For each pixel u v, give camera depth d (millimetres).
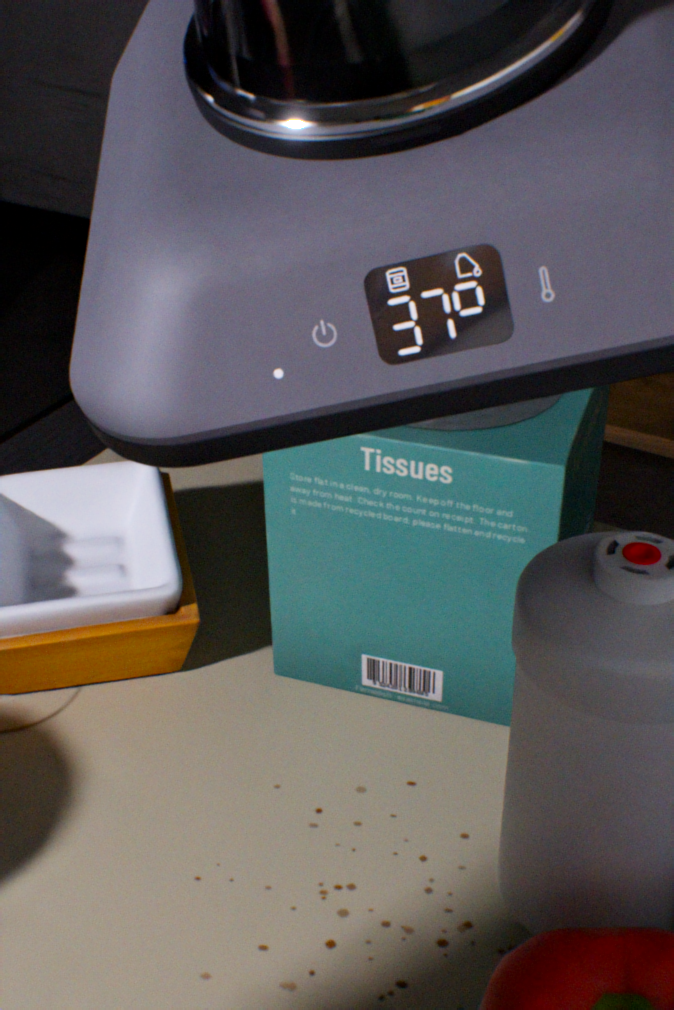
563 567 338
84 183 2936
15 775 471
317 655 503
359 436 438
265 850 436
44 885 424
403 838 439
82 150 2888
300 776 467
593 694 316
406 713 496
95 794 461
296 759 475
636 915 364
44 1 2730
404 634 479
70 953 400
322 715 496
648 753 325
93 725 494
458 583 457
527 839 365
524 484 424
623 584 319
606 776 332
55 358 2534
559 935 317
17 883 425
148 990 387
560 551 347
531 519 431
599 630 316
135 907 416
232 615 554
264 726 491
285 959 396
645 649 310
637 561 322
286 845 438
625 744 324
